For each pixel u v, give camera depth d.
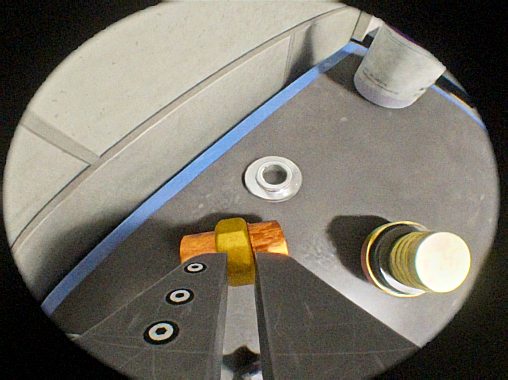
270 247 0.105
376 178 0.156
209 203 0.150
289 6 0.135
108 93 0.097
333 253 0.139
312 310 0.055
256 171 0.150
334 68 0.192
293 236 0.143
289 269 0.078
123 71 0.094
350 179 0.156
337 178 0.156
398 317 0.125
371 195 0.152
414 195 0.151
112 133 0.118
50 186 0.108
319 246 0.141
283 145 0.165
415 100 0.181
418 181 0.155
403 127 0.170
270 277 0.072
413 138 0.167
